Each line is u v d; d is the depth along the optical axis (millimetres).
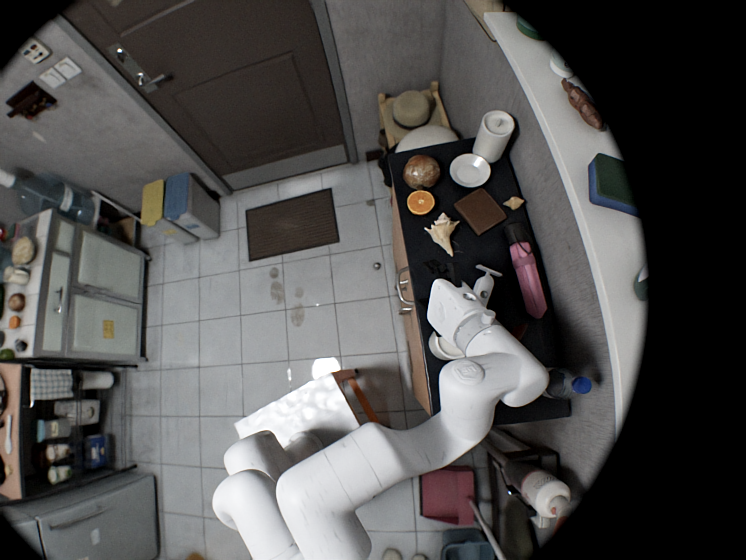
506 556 889
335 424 967
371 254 1789
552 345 689
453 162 839
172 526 1795
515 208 766
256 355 1872
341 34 1128
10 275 1434
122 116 1439
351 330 1730
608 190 325
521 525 839
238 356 1907
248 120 1557
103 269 1840
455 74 1114
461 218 823
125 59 1141
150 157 1758
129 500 1636
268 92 1396
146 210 1860
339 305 1782
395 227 1253
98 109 1375
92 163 1744
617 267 332
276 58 1229
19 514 1123
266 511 421
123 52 1111
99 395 2181
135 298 2061
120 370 2166
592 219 353
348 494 357
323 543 336
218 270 2089
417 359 1098
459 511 1296
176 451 1897
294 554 400
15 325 1388
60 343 1499
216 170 1936
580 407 621
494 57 761
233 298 2006
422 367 959
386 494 1492
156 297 2202
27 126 1388
